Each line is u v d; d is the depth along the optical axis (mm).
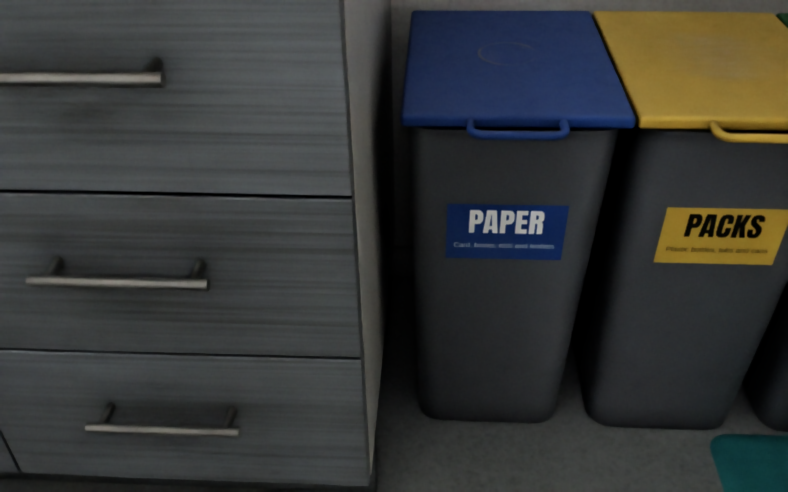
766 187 767
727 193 775
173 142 587
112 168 605
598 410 1009
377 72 821
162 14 525
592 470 966
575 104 743
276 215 623
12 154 602
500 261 849
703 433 1011
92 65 551
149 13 525
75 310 703
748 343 908
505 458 983
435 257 851
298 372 737
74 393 774
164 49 541
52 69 555
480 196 794
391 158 1105
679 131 728
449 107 743
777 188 767
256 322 699
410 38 893
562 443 1001
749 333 896
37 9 528
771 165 751
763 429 1014
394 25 1036
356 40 608
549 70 810
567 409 1048
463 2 1012
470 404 1008
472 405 1009
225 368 739
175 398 770
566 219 806
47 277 638
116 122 579
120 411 787
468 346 938
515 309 894
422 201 808
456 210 807
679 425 1009
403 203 1213
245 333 708
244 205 619
